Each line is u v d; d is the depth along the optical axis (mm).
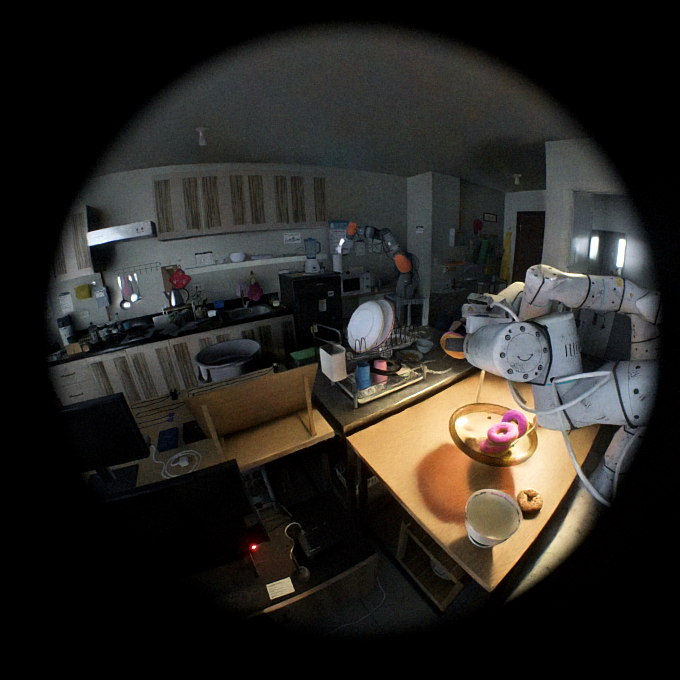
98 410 562
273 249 2805
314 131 1808
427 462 829
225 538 636
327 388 1252
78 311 1850
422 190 3283
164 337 1938
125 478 648
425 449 889
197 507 563
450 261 3666
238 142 1827
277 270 2899
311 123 1656
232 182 2111
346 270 3142
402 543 961
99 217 1758
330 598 679
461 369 1367
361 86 1184
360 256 3432
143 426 937
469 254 3901
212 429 720
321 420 1019
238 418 868
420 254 3614
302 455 1814
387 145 2186
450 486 724
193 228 2055
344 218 3152
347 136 1953
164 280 2269
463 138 1905
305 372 859
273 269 2871
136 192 1893
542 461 752
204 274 2487
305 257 2802
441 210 3328
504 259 4319
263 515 1327
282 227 2490
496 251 4083
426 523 613
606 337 2767
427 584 879
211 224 2130
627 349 2305
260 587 606
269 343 2503
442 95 1241
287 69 966
